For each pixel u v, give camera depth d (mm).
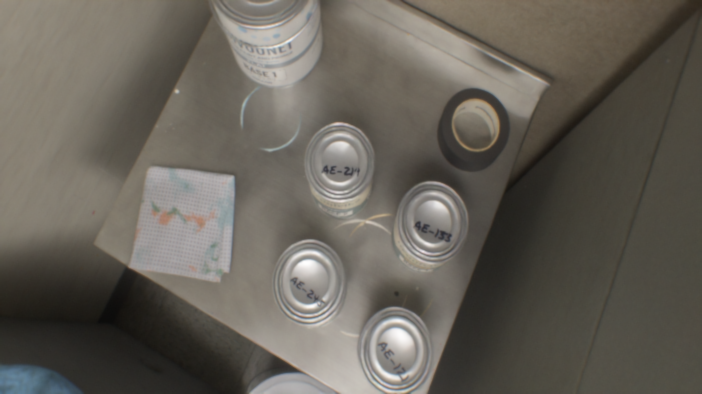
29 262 1157
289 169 948
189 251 909
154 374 1367
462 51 958
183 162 951
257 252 920
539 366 617
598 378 467
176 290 909
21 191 1045
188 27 1397
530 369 642
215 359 1644
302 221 931
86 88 1107
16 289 1151
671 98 559
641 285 459
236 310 902
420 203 815
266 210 934
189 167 949
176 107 970
